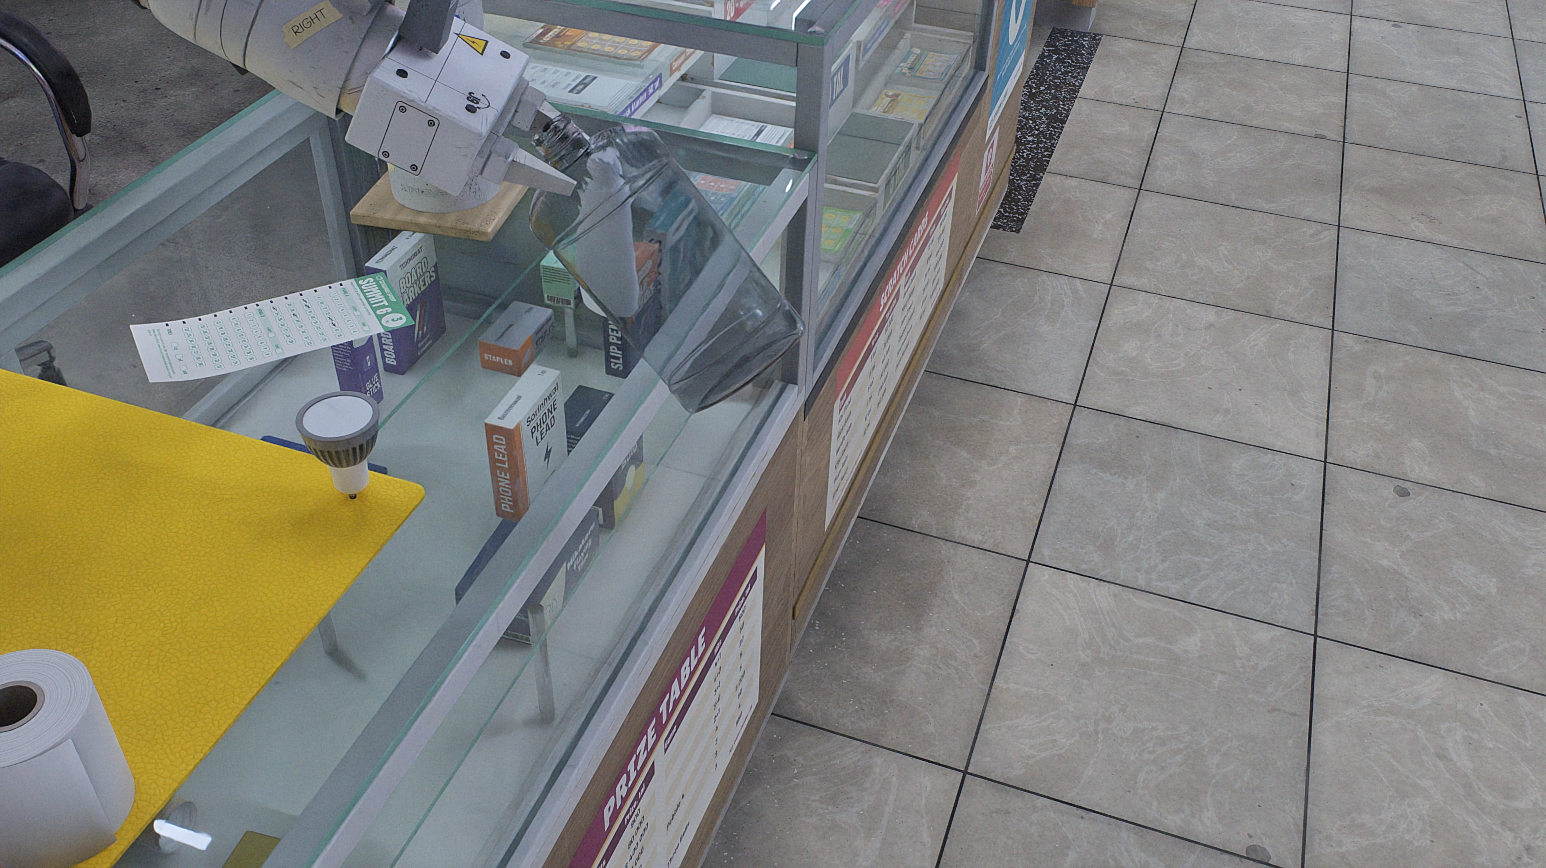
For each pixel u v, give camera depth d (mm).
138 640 774
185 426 925
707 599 1263
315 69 705
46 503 861
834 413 1609
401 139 703
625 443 956
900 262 1784
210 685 750
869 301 1648
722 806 1532
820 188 1304
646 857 1269
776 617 1570
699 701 1321
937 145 1889
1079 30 3527
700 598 1239
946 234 2093
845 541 1885
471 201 1140
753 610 1449
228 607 796
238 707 738
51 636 775
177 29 709
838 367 1573
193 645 772
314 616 792
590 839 1092
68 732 625
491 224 1124
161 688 747
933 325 2161
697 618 1245
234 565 823
